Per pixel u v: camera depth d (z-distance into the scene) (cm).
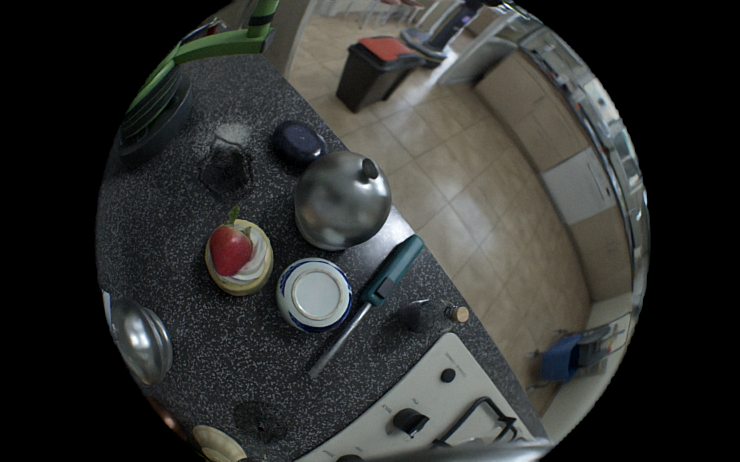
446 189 162.6
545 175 201.6
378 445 26.0
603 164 135.9
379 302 29.3
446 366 32.6
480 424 31.9
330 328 25.6
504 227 175.9
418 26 233.6
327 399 26.7
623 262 153.5
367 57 110.7
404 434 27.7
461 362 33.6
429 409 29.9
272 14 16.2
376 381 29.4
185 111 26.1
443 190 161.3
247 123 31.6
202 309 24.2
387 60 107.1
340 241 25.7
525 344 159.0
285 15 87.4
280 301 24.5
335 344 26.8
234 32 18.2
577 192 180.0
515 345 154.8
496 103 197.4
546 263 189.7
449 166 169.5
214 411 20.5
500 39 135.4
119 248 19.8
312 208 23.9
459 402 31.8
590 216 179.3
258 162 31.0
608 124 125.5
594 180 156.0
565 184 187.7
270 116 33.2
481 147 191.0
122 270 19.5
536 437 37.0
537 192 210.5
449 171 168.1
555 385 167.7
